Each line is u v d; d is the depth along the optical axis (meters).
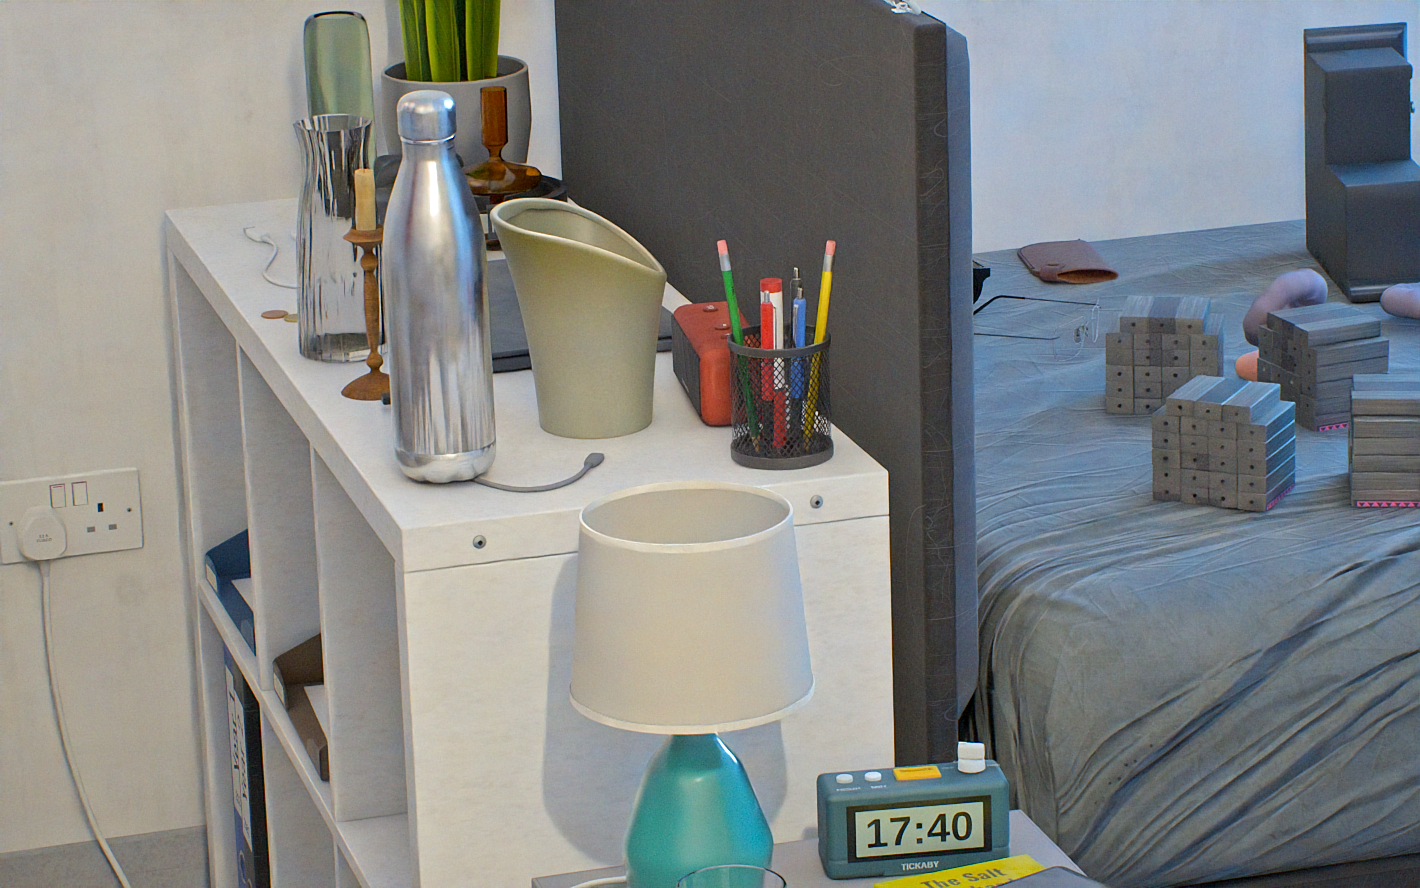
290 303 3.876
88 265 4.300
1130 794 3.406
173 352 4.348
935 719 3.371
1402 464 3.573
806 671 3.105
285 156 4.327
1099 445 3.776
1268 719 3.423
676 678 3.041
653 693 3.047
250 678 4.045
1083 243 4.463
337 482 3.587
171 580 4.412
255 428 3.926
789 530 3.078
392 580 3.624
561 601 3.266
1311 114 4.366
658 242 4.023
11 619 4.375
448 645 3.250
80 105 4.255
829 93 3.442
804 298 3.293
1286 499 3.619
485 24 4.214
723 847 3.117
